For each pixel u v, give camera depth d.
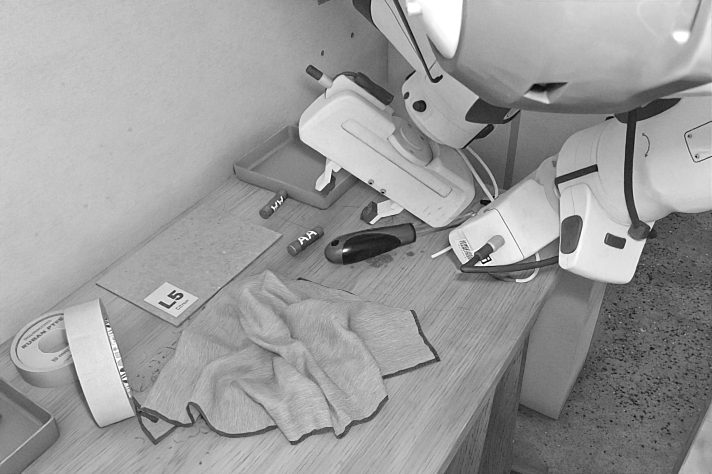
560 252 0.531
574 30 0.118
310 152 0.949
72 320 0.543
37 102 0.647
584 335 1.410
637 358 1.634
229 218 0.827
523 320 0.678
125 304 0.716
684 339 1.677
